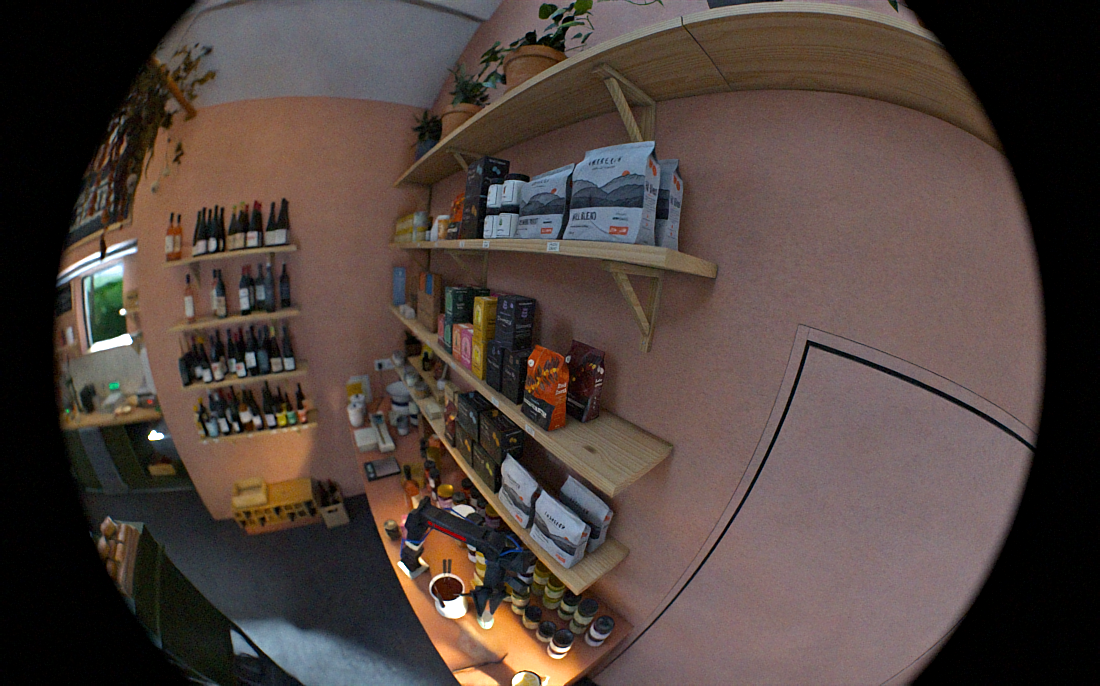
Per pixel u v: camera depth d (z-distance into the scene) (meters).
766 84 0.313
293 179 1.262
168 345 0.868
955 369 0.157
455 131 0.832
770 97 0.332
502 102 0.609
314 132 1.223
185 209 0.757
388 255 1.877
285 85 0.879
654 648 0.663
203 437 1.047
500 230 0.700
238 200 1.042
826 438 0.365
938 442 0.176
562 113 0.656
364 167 1.550
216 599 0.573
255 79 0.676
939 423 0.180
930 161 0.124
